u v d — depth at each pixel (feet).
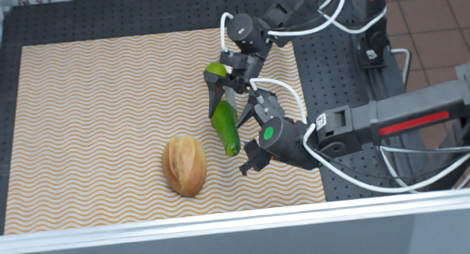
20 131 6.279
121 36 6.943
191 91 6.476
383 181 5.827
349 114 4.536
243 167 4.924
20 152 6.143
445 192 3.083
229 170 5.947
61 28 7.030
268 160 5.024
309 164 4.717
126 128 6.253
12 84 6.616
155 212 5.734
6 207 5.821
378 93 6.246
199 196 5.807
